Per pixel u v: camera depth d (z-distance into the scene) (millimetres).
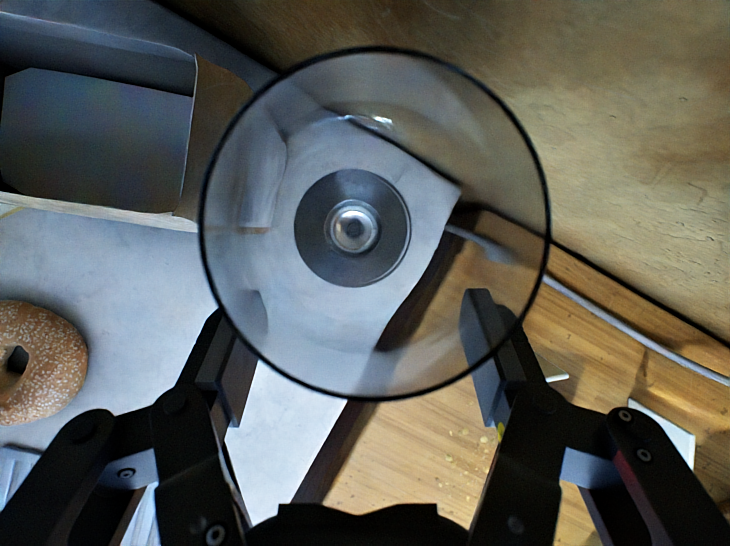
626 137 139
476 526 64
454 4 121
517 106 158
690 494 73
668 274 257
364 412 351
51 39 155
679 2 84
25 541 68
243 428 295
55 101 199
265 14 204
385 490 334
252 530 71
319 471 399
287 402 296
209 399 96
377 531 69
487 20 120
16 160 203
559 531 347
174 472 77
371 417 329
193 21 282
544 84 135
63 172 208
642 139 136
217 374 97
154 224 152
